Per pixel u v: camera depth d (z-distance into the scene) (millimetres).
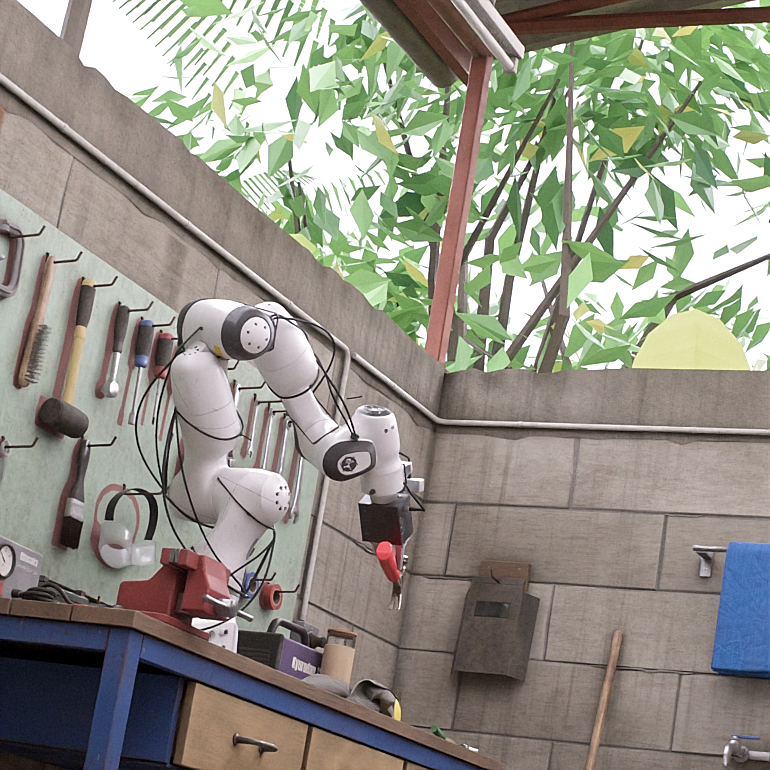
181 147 4201
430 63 6220
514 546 5224
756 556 4823
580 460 5228
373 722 3732
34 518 3684
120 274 3936
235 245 4421
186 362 3545
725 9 5568
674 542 5035
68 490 3784
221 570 3149
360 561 5038
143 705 3164
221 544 3587
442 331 5598
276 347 3641
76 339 3754
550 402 5318
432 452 5424
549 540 5186
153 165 4100
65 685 3241
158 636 3029
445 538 5318
